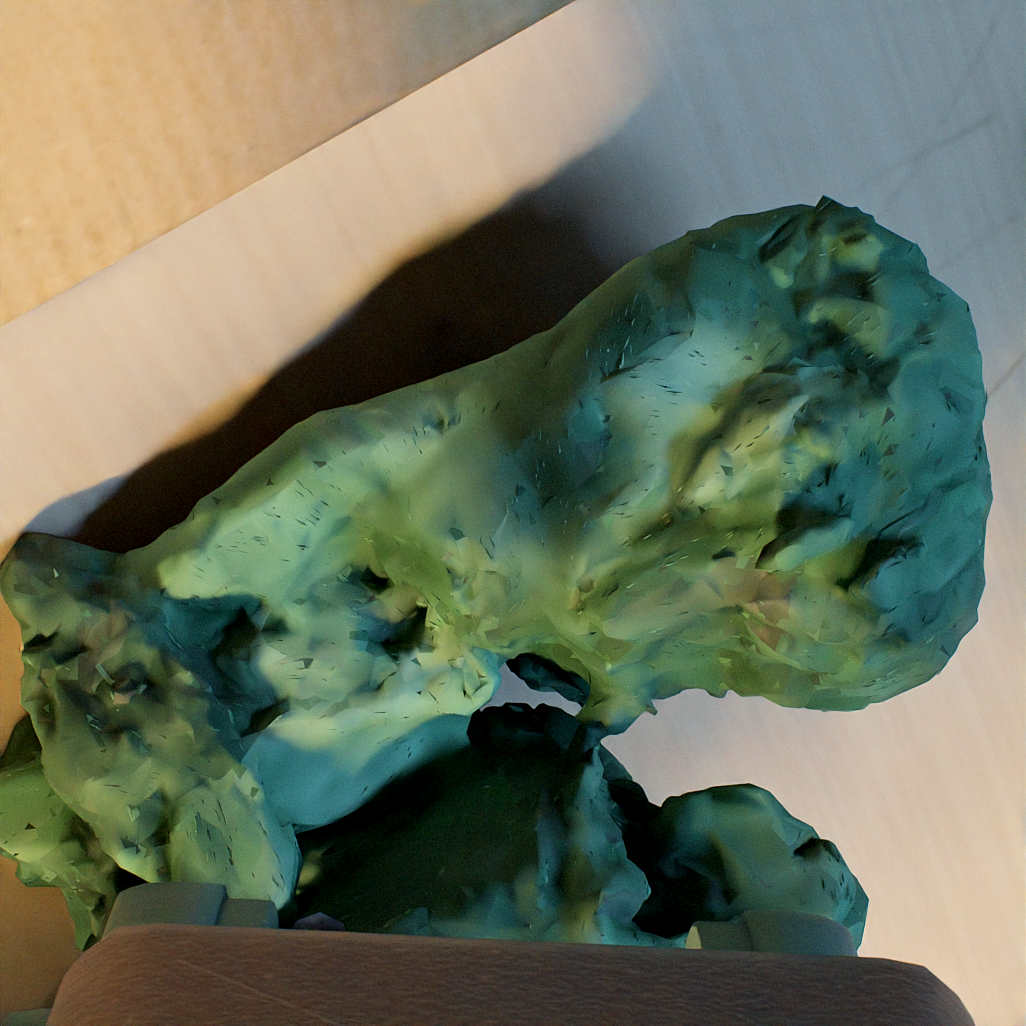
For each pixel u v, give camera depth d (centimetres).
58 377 23.7
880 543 22.6
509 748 24.9
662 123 25.8
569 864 23.4
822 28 26.3
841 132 27.0
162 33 16.2
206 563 23.7
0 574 24.1
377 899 23.9
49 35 15.9
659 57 25.4
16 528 24.2
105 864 24.5
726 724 30.2
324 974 9.8
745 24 25.8
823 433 22.6
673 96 25.7
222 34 16.5
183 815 23.5
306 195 24.2
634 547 23.0
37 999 27.0
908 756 32.1
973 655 31.8
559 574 23.2
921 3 26.8
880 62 26.8
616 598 23.0
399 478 23.8
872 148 27.3
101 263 16.8
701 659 23.9
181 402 24.5
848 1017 9.7
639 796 24.6
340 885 24.5
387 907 23.7
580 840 23.5
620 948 10.2
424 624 24.1
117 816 23.5
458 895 23.4
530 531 23.3
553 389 23.4
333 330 25.0
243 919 18.5
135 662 23.6
